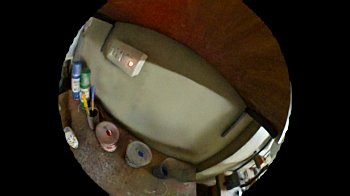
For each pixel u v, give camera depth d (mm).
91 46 218
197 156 365
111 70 260
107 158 152
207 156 361
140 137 357
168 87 258
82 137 112
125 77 263
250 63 62
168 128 311
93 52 233
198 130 299
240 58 74
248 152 242
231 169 480
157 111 291
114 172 122
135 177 161
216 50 110
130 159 164
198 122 287
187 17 66
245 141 227
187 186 208
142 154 209
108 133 182
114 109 324
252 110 190
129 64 208
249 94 137
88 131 161
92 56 242
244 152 239
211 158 345
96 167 77
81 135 113
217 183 305
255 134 194
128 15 100
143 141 366
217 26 53
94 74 278
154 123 311
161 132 323
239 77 125
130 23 172
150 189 137
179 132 312
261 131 187
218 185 268
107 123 206
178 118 290
